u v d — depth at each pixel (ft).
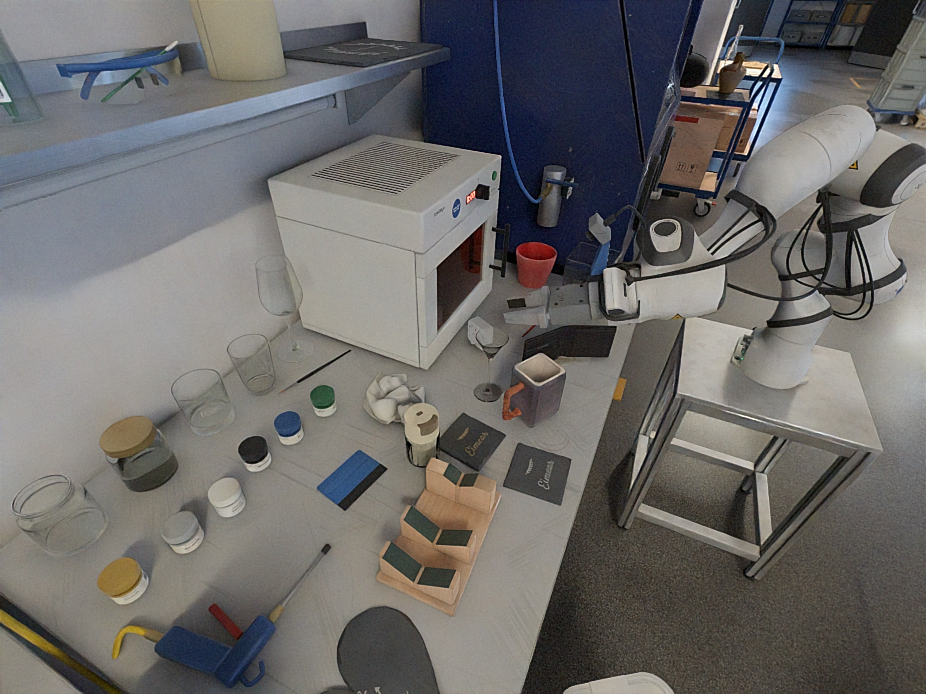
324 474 2.602
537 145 3.840
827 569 5.103
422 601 2.082
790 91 25.383
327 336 3.568
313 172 2.984
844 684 4.294
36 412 2.252
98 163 1.800
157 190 2.455
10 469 2.227
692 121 5.527
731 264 10.367
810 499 4.102
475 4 3.463
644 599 4.811
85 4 1.973
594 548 5.218
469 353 3.443
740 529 5.438
